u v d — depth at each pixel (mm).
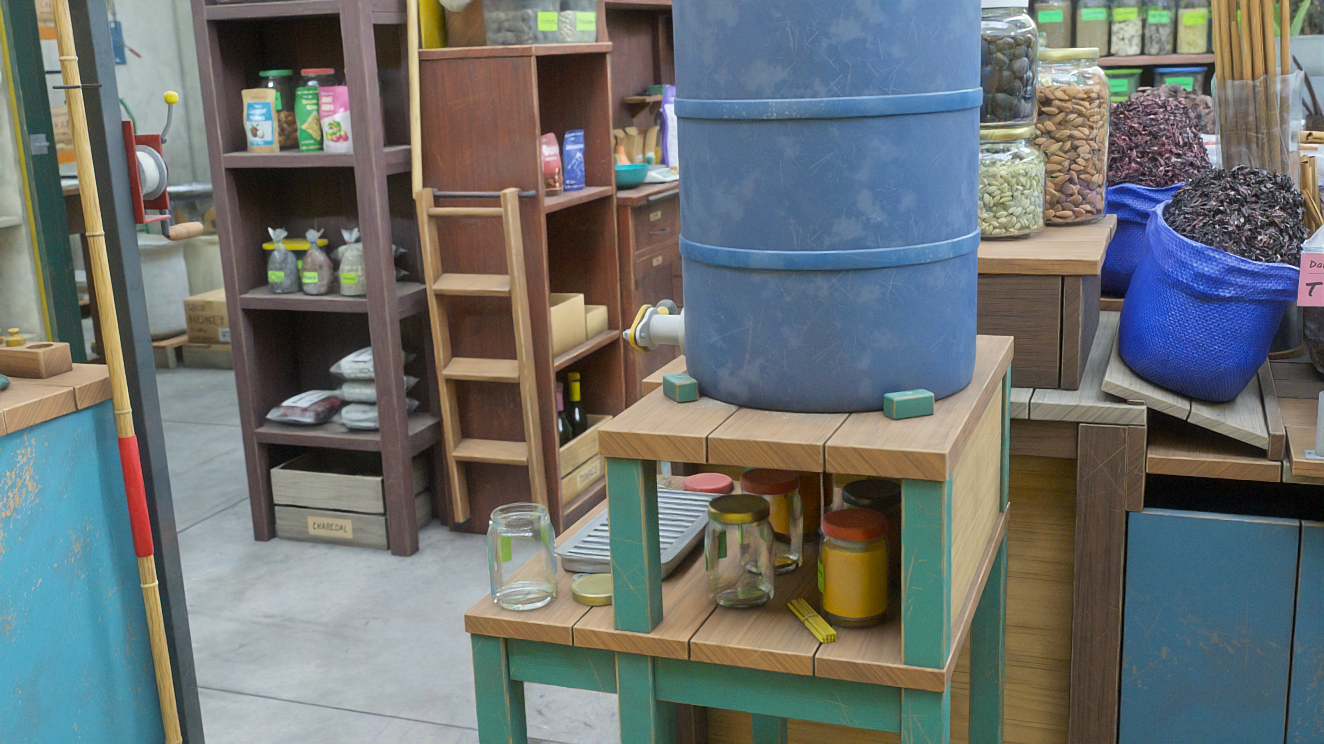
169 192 6321
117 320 2140
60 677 2104
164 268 6118
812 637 1321
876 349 1305
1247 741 1689
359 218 3486
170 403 5467
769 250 1296
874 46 1237
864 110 1247
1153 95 3503
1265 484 4000
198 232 2280
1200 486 4005
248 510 4125
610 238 4015
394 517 3671
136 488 2148
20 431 2008
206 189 6353
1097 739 1754
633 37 4900
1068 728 1767
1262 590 1639
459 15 3677
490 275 3571
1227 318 1597
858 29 1232
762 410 1346
